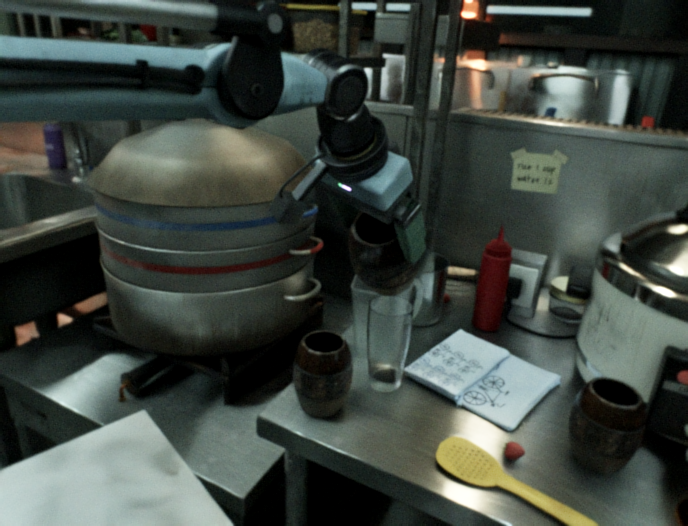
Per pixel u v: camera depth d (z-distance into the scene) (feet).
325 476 4.817
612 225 3.636
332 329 4.356
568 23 18.472
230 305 3.261
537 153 3.720
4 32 20.678
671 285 2.214
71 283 4.643
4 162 5.952
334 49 4.662
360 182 1.602
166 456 2.090
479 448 2.291
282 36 1.083
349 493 4.650
